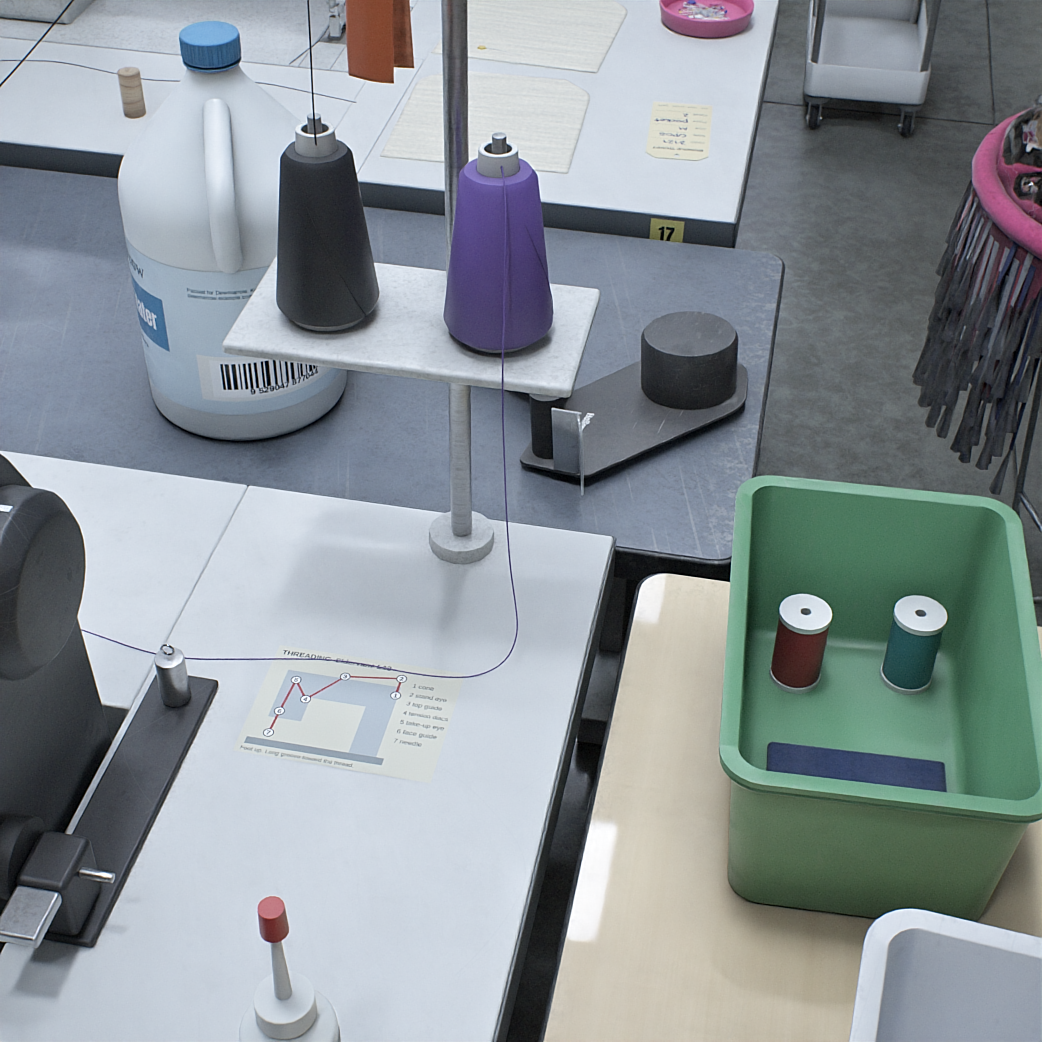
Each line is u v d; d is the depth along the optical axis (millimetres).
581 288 938
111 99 1587
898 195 3025
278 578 1048
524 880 865
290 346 887
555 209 1445
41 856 811
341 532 1085
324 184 844
